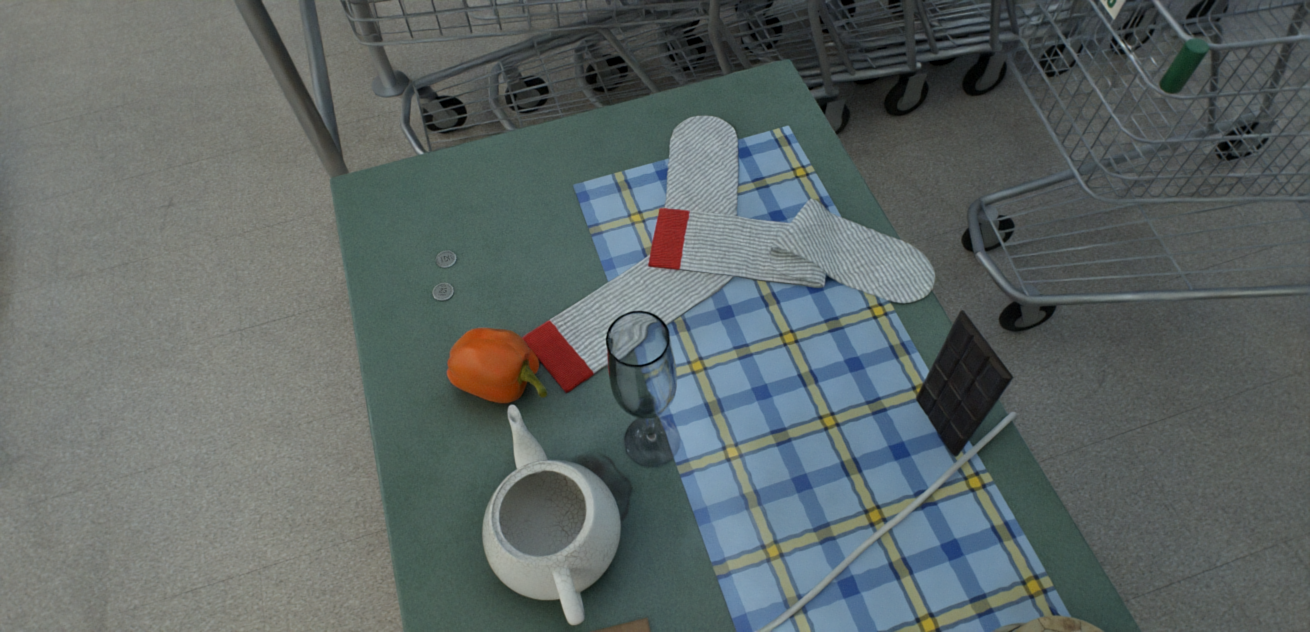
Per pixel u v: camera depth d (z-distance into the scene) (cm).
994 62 219.9
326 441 185.1
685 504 81.6
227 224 218.9
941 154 221.2
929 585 76.5
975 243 184.6
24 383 196.1
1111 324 192.2
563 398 88.2
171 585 169.7
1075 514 169.5
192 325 202.7
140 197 225.0
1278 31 240.0
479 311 94.4
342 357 196.2
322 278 208.5
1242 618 157.7
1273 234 203.3
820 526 79.8
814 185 101.8
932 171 218.3
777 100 109.7
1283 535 165.5
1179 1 248.4
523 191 103.4
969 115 228.1
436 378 90.1
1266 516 167.6
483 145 107.7
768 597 76.5
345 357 196.2
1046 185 193.2
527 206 102.1
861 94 234.0
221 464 183.2
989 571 76.9
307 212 219.9
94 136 237.8
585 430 86.2
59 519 178.1
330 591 167.7
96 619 166.7
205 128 237.7
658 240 97.5
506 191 103.5
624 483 83.0
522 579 72.5
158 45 257.3
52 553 174.2
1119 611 74.7
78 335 202.5
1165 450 175.8
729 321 92.2
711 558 78.6
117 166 231.3
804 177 102.6
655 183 103.1
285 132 235.6
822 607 75.9
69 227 220.5
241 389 192.8
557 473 81.5
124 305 206.6
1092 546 166.0
